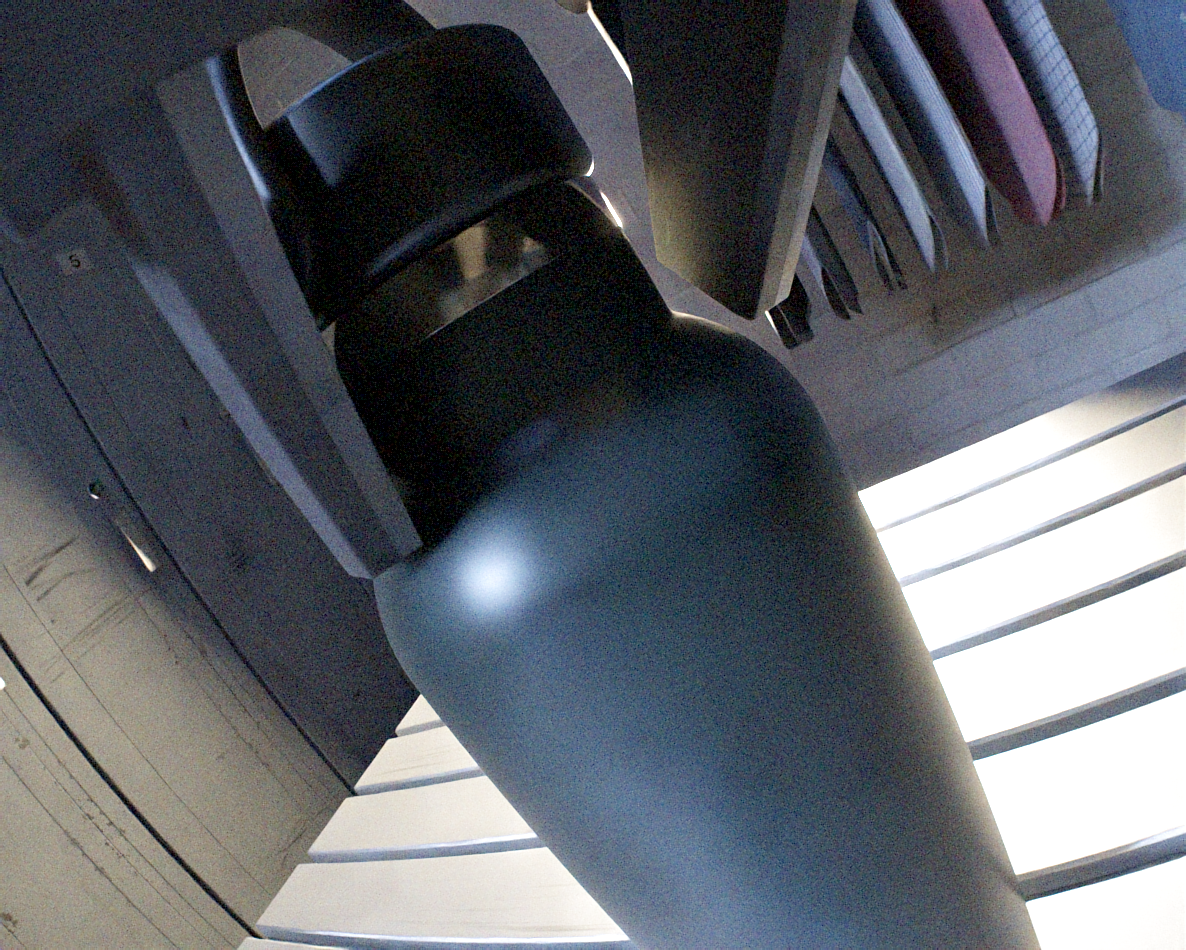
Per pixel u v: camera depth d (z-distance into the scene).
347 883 0.363
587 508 0.075
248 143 0.067
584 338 0.082
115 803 0.788
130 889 0.751
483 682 0.080
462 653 0.080
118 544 0.939
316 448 0.059
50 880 0.670
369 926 0.318
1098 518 0.290
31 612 0.790
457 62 0.074
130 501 0.981
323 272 0.075
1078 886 0.171
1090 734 0.202
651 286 0.094
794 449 0.083
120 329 1.057
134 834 0.790
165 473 1.051
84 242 1.037
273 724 1.050
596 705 0.077
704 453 0.077
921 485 0.416
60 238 0.997
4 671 0.730
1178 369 0.343
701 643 0.076
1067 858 0.171
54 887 0.670
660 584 0.074
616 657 0.075
